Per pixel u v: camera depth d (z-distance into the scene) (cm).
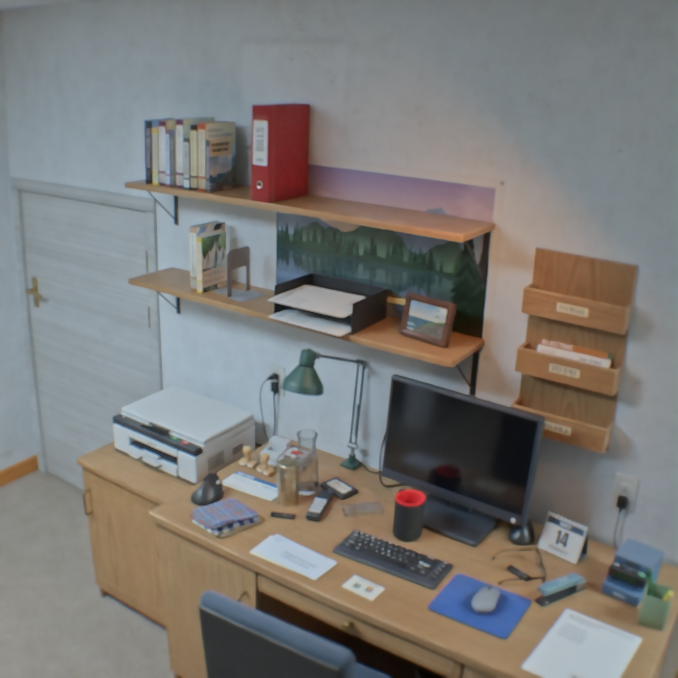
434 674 253.1
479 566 218.8
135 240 315.4
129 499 274.1
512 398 238.3
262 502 248.0
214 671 180.0
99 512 287.3
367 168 246.6
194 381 315.8
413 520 226.6
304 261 269.5
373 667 277.5
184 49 276.4
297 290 257.0
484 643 187.7
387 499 252.7
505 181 222.3
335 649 160.0
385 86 236.0
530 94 211.7
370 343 233.8
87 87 310.0
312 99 251.7
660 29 187.9
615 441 222.7
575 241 215.3
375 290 253.6
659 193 199.0
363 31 235.2
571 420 221.4
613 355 216.2
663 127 194.1
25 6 318.2
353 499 252.0
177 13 274.2
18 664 266.1
